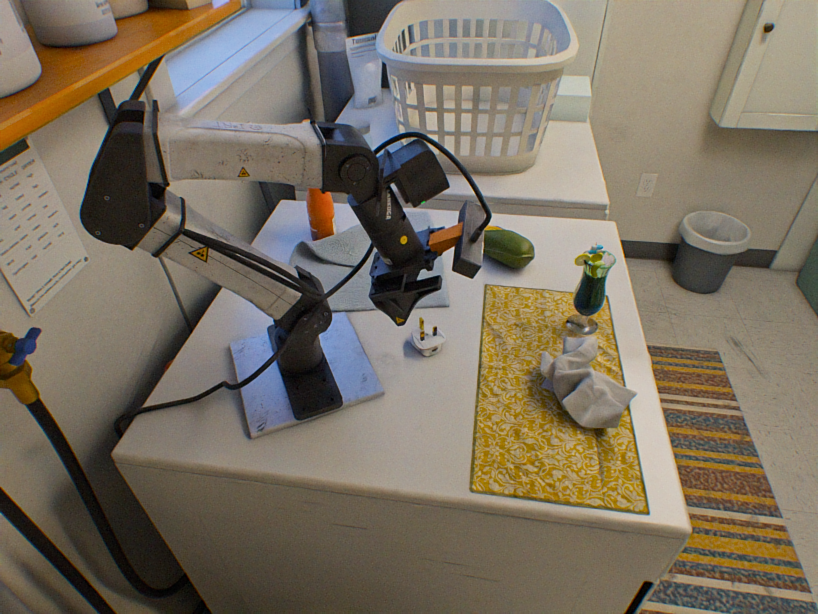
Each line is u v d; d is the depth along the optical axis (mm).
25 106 484
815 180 2310
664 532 630
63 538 870
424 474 685
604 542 665
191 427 746
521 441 719
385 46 1170
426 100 1667
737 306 2415
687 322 2341
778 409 1977
